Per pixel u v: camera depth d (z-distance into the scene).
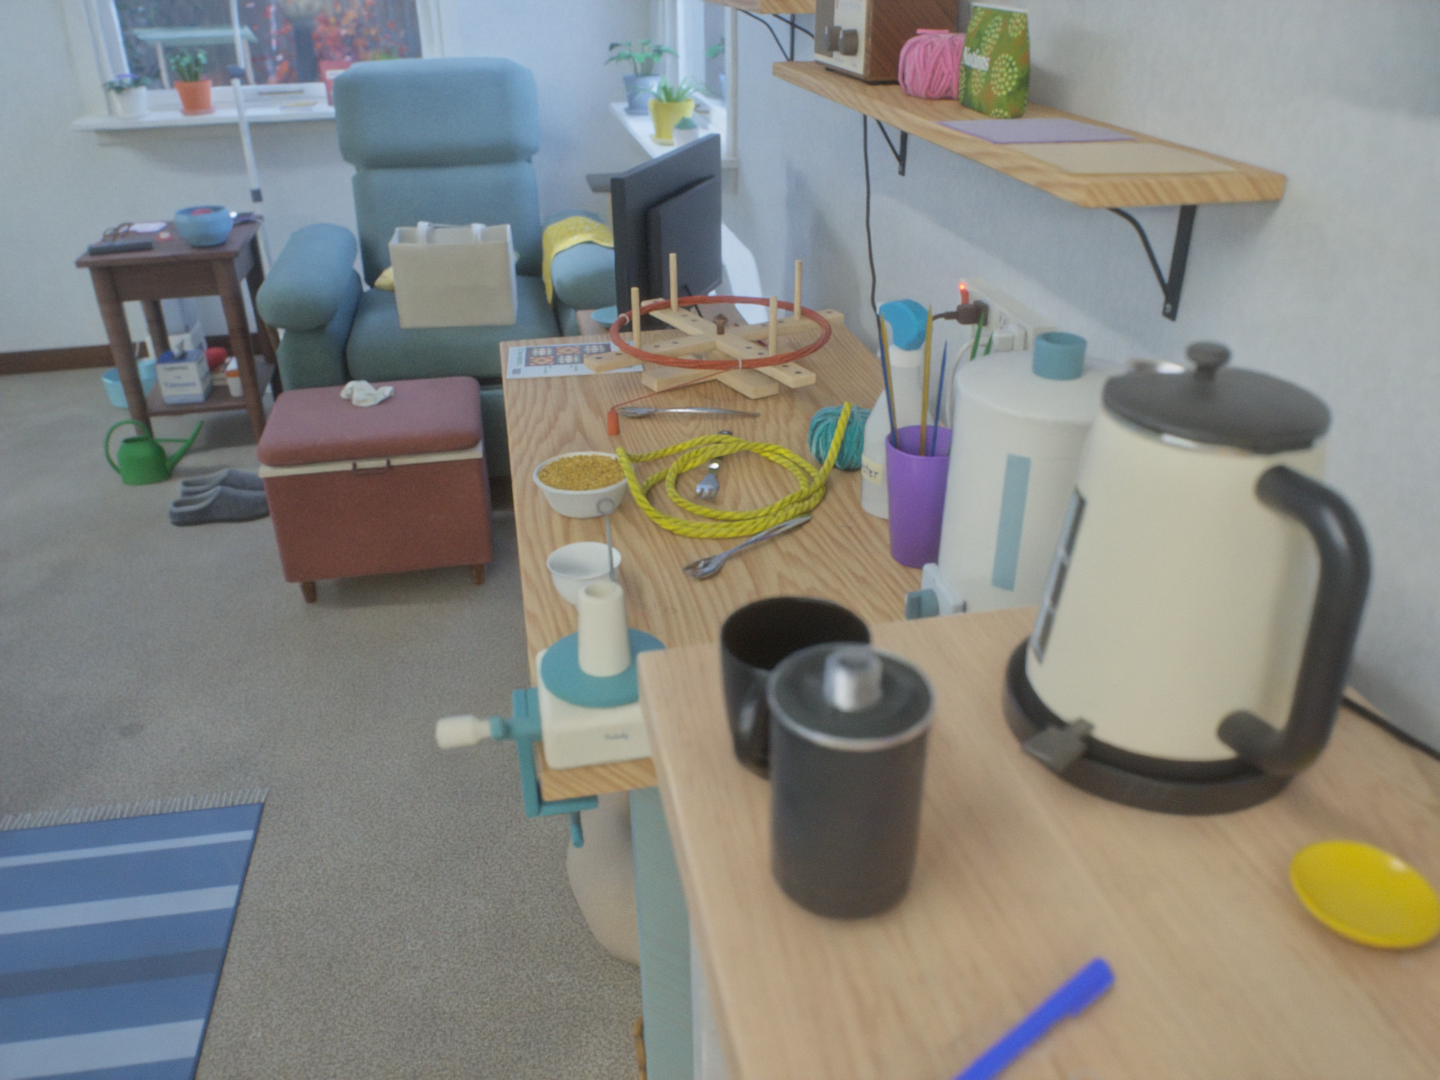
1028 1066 0.487
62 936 1.665
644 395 1.574
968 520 0.929
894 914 0.566
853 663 0.532
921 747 0.518
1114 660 0.618
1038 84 1.208
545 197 4.015
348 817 1.906
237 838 1.853
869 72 1.330
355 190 3.199
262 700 2.202
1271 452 0.545
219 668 2.301
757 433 1.450
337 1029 1.529
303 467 2.346
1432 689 0.754
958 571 0.957
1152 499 0.579
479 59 3.175
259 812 1.910
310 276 2.644
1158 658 0.603
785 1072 0.487
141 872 1.784
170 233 3.174
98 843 1.842
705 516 1.238
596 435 1.449
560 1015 1.550
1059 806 0.635
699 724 0.705
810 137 2.076
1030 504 0.884
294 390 2.598
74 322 3.884
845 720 0.514
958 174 1.441
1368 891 0.569
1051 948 0.545
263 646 2.372
